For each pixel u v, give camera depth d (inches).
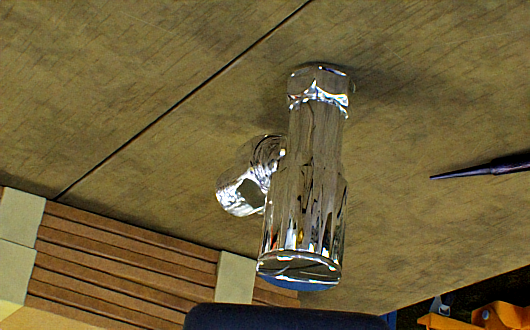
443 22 14.73
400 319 114.09
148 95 17.44
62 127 18.80
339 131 15.71
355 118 17.29
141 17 15.49
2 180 21.08
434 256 21.72
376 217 20.46
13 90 17.86
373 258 22.22
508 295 104.29
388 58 15.66
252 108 17.43
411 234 20.94
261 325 4.66
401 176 18.86
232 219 21.40
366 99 16.74
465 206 19.57
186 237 22.51
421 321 102.44
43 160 20.06
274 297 22.91
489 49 15.15
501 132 17.11
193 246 22.60
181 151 19.09
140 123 18.31
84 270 21.30
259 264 14.76
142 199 21.10
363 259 22.33
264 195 16.14
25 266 20.63
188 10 15.19
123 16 15.53
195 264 22.50
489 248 21.04
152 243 22.25
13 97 18.08
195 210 21.25
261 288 22.98
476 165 18.16
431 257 21.79
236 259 22.82
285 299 23.01
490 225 20.13
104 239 21.82
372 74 16.09
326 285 15.09
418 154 18.08
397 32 15.06
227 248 22.75
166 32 15.75
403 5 14.50
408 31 15.01
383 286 23.50
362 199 19.86
